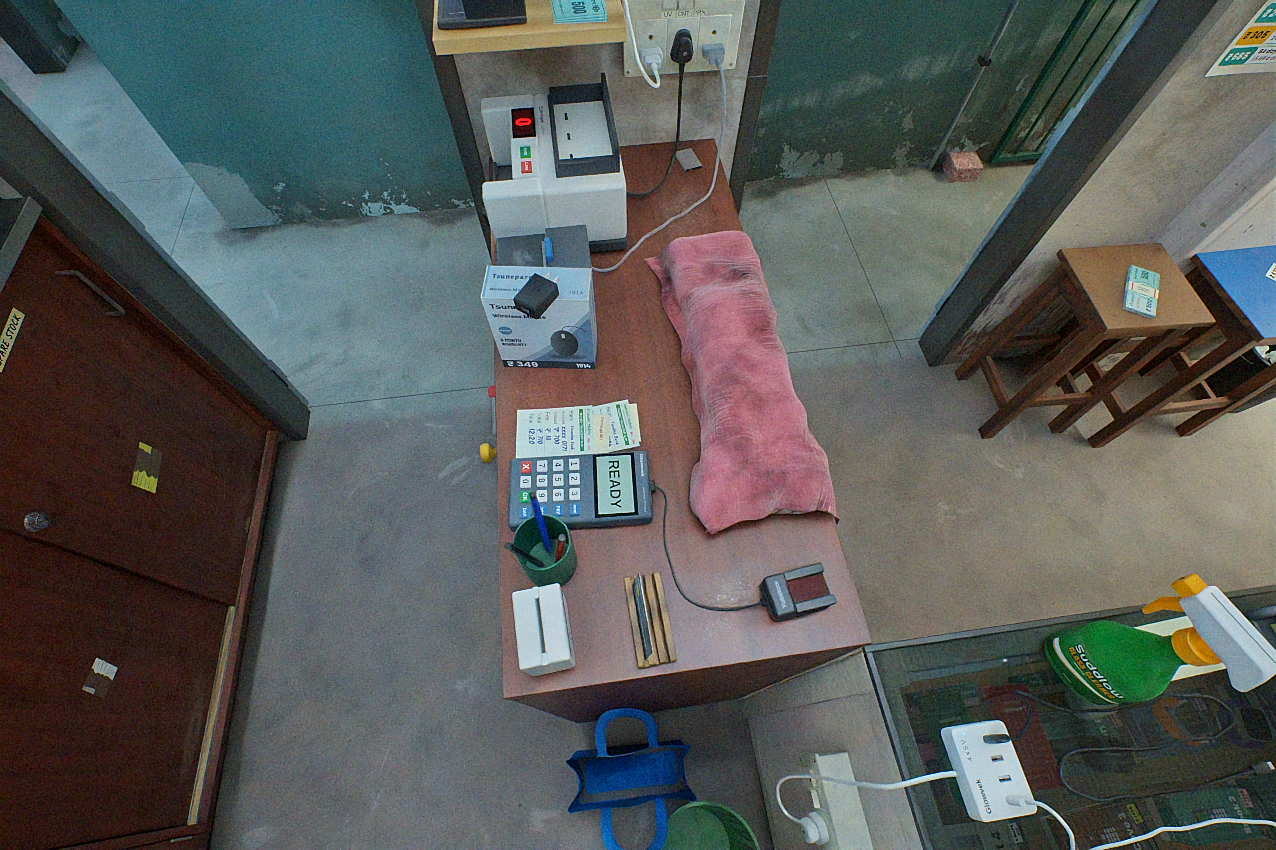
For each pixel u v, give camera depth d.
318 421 1.898
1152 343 1.502
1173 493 1.791
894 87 2.173
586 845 1.362
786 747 1.119
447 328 2.081
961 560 1.688
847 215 2.364
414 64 1.873
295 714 1.490
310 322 2.092
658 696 0.981
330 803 1.399
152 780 1.208
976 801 0.599
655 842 1.073
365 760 1.442
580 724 1.482
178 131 1.955
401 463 1.828
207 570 1.422
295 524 1.731
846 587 0.709
